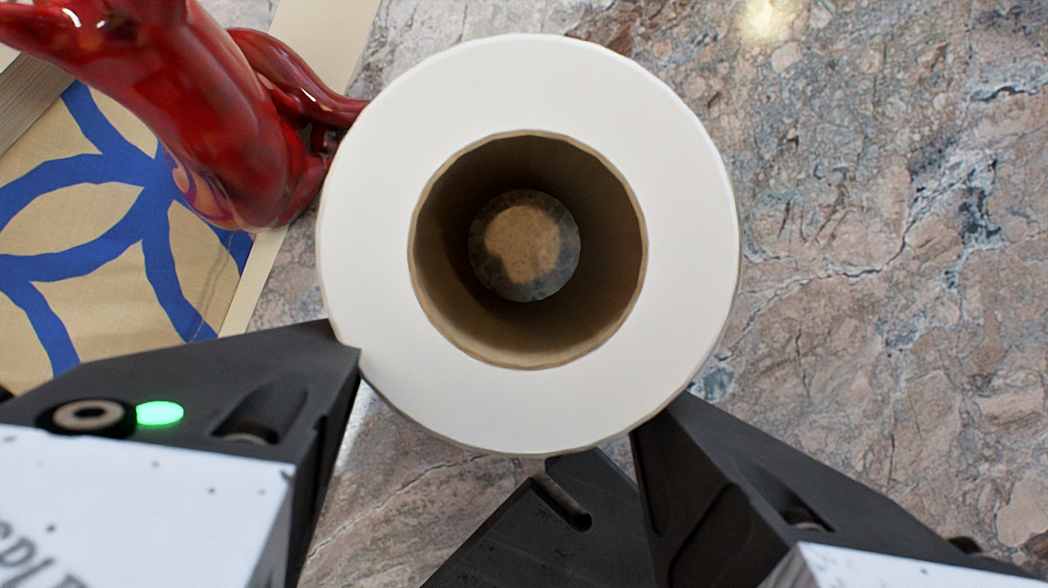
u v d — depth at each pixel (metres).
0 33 0.100
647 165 0.096
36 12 0.100
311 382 0.079
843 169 0.195
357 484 0.202
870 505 0.085
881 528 0.078
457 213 0.145
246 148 0.138
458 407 0.098
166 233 0.195
